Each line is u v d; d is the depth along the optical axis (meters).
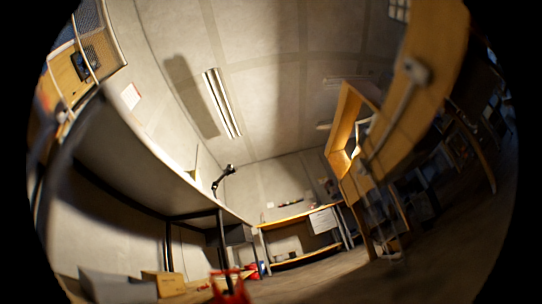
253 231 2.774
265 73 1.959
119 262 0.396
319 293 0.686
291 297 0.754
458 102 0.347
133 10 0.440
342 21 1.333
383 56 1.838
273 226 2.479
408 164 0.566
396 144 0.547
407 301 0.167
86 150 0.288
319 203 2.925
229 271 0.548
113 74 0.603
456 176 1.068
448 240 0.269
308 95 2.462
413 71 0.286
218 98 1.740
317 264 1.740
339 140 1.380
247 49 1.588
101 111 0.240
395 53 1.742
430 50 0.179
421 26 0.148
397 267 0.485
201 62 1.549
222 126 2.583
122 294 0.147
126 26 0.484
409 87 0.354
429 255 0.327
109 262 0.313
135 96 0.939
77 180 0.275
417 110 0.367
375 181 0.776
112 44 0.441
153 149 0.473
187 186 0.758
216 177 3.096
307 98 2.514
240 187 3.391
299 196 3.120
